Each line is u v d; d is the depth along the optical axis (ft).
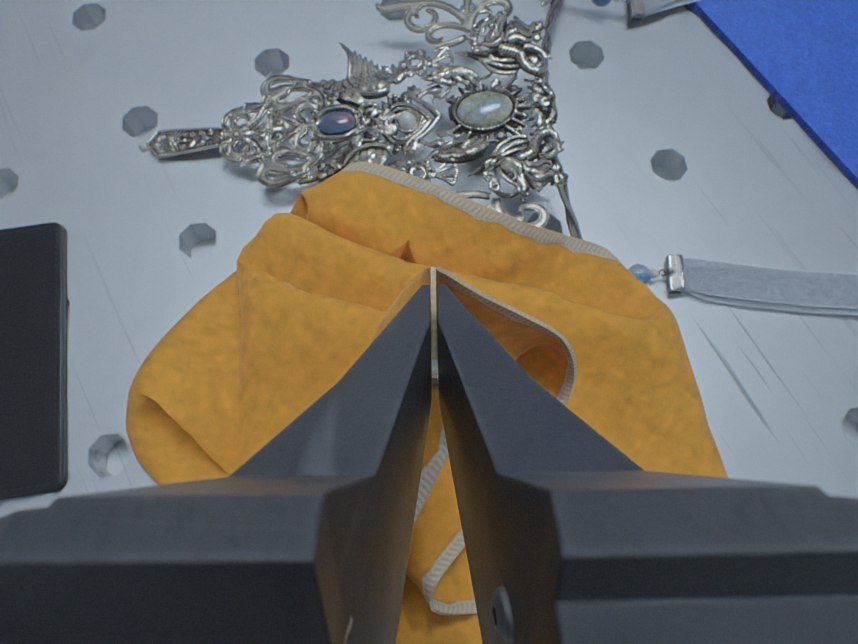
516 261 0.642
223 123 0.719
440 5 0.729
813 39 0.776
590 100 0.761
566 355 0.553
